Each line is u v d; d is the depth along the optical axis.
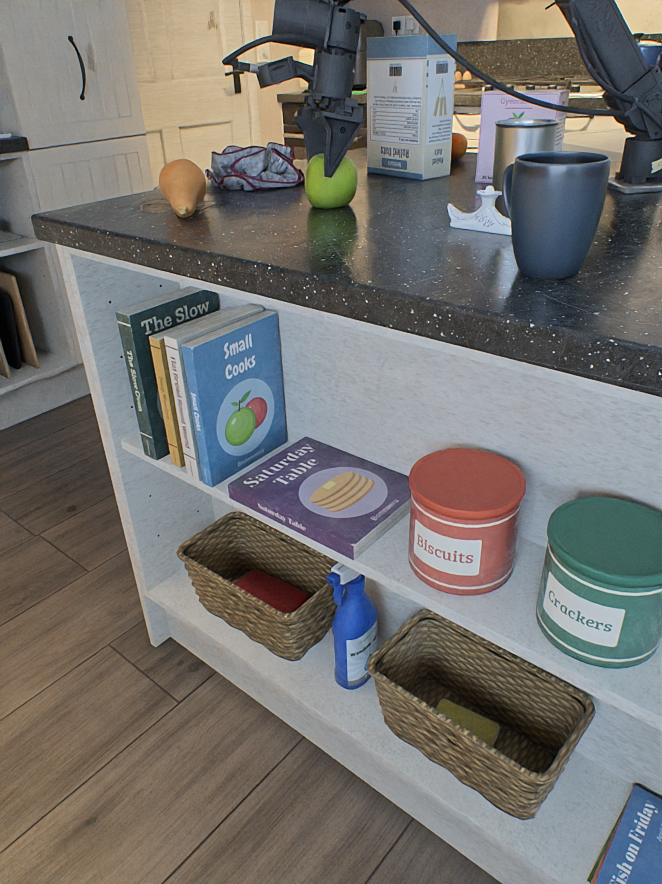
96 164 2.239
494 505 0.766
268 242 0.804
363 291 0.646
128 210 1.001
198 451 1.028
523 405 0.830
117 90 2.217
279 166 1.126
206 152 3.287
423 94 1.067
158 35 2.909
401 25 3.534
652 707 0.678
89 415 2.412
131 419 1.195
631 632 0.692
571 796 0.960
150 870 1.059
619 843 0.884
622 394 0.542
